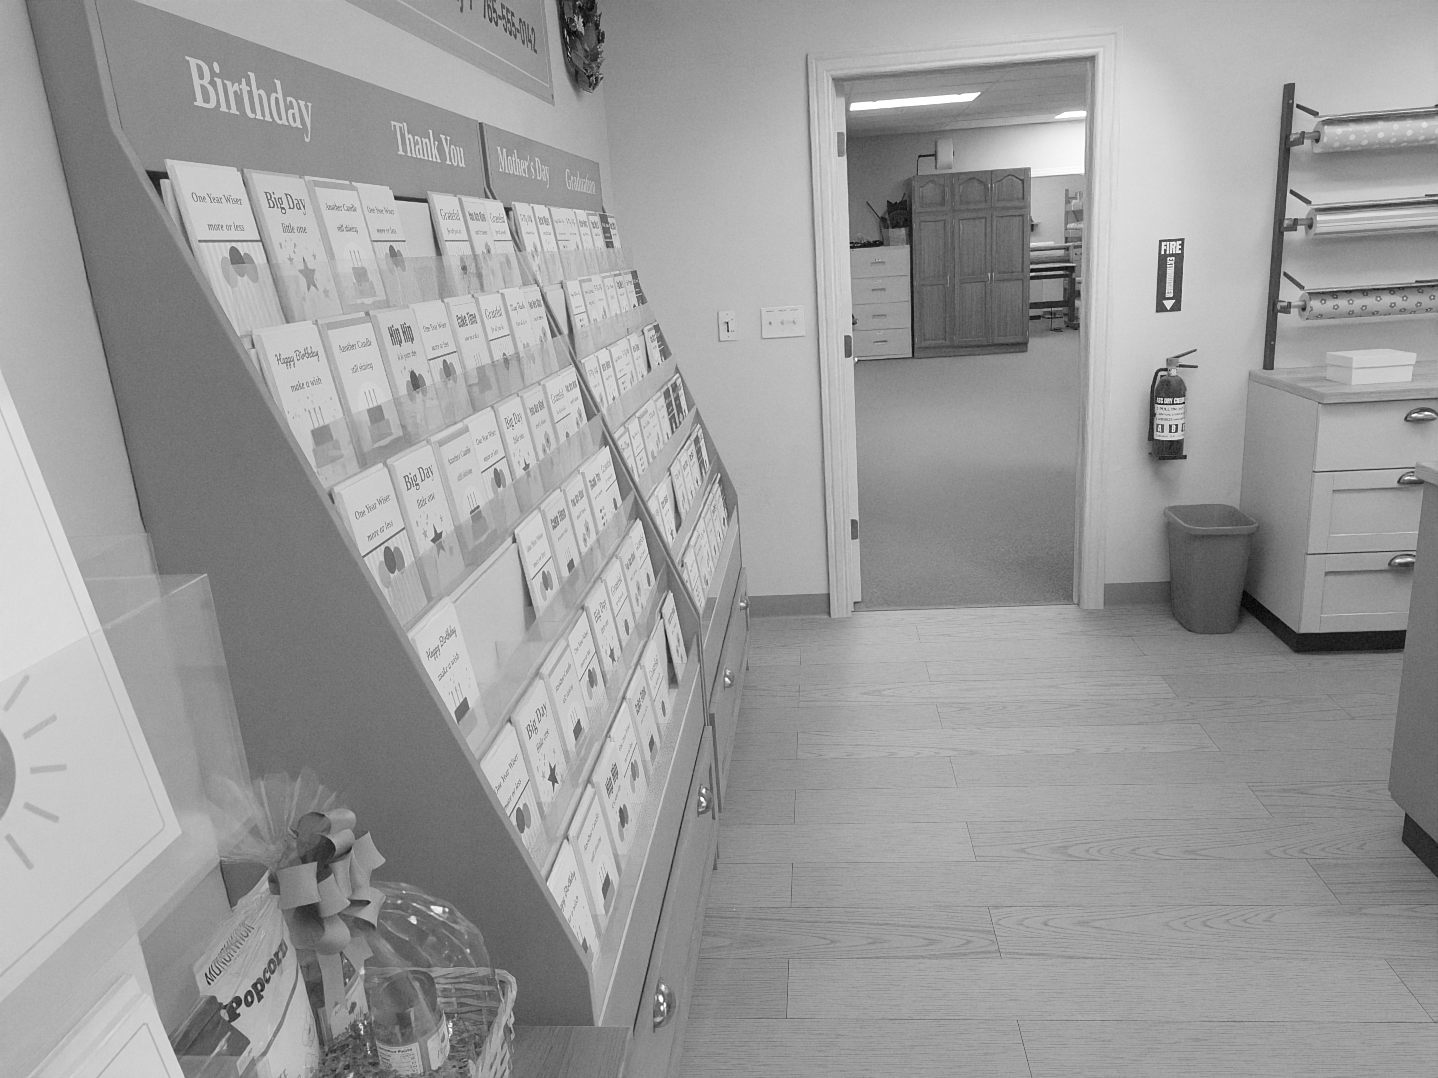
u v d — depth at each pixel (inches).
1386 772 110.76
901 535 210.09
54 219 40.58
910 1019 80.68
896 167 501.17
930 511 226.57
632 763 70.12
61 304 40.77
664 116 149.16
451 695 49.38
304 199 51.84
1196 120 143.31
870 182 504.07
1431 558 91.25
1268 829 102.08
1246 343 150.80
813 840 105.62
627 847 64.47
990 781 114.50
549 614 66.41
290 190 50.60
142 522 45.05
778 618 168.35
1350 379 133.46
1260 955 84.94
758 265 153.74
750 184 150.70
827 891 97.21
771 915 94.31
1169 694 132.27
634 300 127.94
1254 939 86.85
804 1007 82.72
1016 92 373.21
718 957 89.23
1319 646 141.66
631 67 147.74
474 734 51.22
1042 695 134.48
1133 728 124.13
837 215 152.67
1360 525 134.36
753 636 161.61
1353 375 133.01
